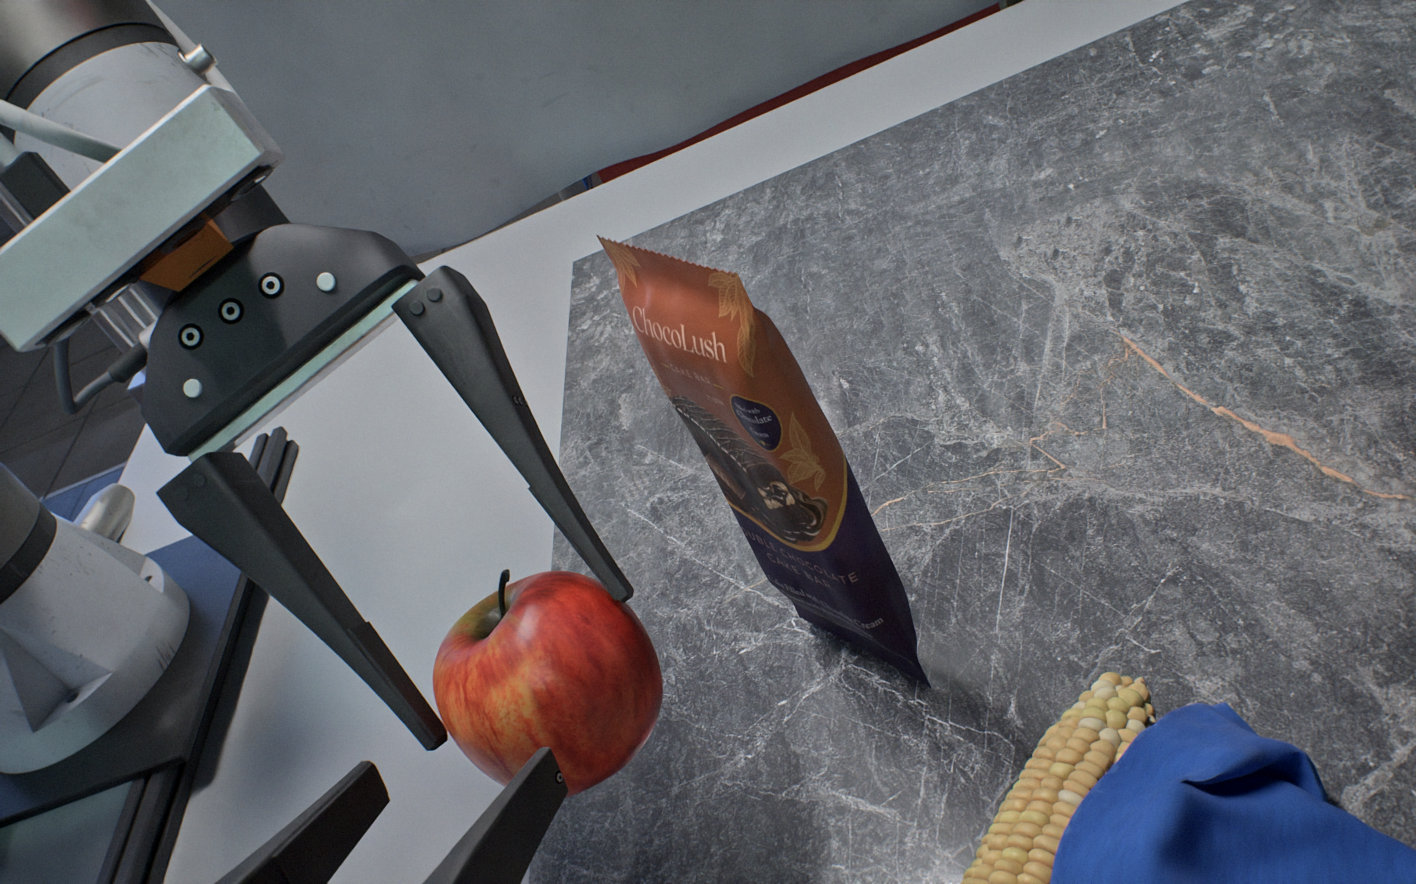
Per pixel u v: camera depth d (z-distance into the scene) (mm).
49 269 374
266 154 376
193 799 657
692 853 505
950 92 862
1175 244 651
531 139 975
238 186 380
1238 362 575
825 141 884
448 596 691
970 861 455
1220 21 783
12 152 378
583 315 843
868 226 779
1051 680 495
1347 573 476
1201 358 586
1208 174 681
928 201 772
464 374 423
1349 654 453
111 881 608
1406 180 615
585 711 409
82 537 700
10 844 692
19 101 418
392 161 967
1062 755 420
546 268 918
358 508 791
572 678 407
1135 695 435
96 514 748
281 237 422
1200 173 684
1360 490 500
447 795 586
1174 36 793
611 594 425
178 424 423
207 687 678
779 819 500
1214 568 502
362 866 576
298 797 626
